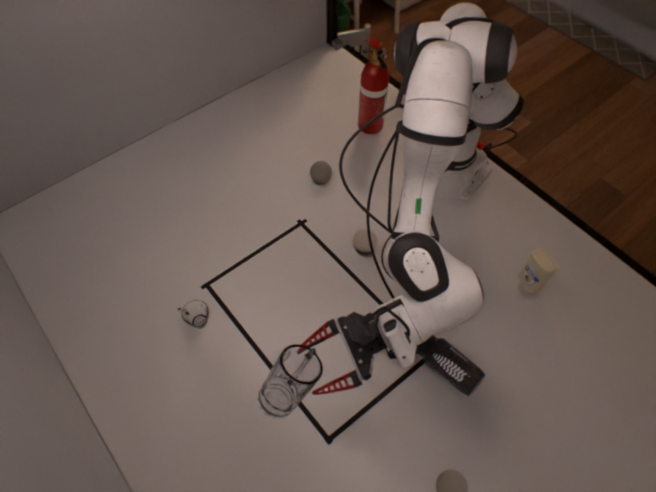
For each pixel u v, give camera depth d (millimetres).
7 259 1365
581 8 323
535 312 1287
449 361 1139
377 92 1475
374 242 1341
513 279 1338
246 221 1436
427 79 819
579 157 2714
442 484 1019
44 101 1320
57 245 1390
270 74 1778
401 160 1563
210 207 1462
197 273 1344
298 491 1061
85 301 1298
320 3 1725
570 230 1424
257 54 1694
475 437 1121
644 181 2627
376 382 1188
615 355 1225
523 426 1134
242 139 1608
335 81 1759
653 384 1186
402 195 947
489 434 1125
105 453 1061
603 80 3056
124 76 1425
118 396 1167
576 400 1166
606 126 2843
